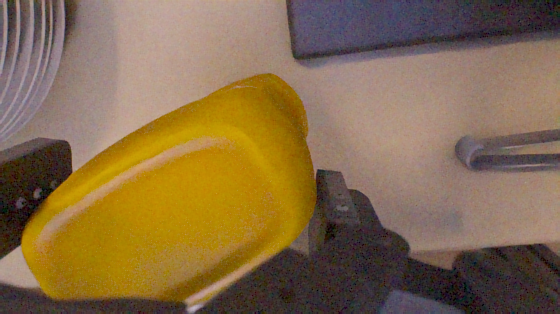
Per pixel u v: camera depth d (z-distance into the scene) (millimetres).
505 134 220
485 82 213
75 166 237
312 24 192
